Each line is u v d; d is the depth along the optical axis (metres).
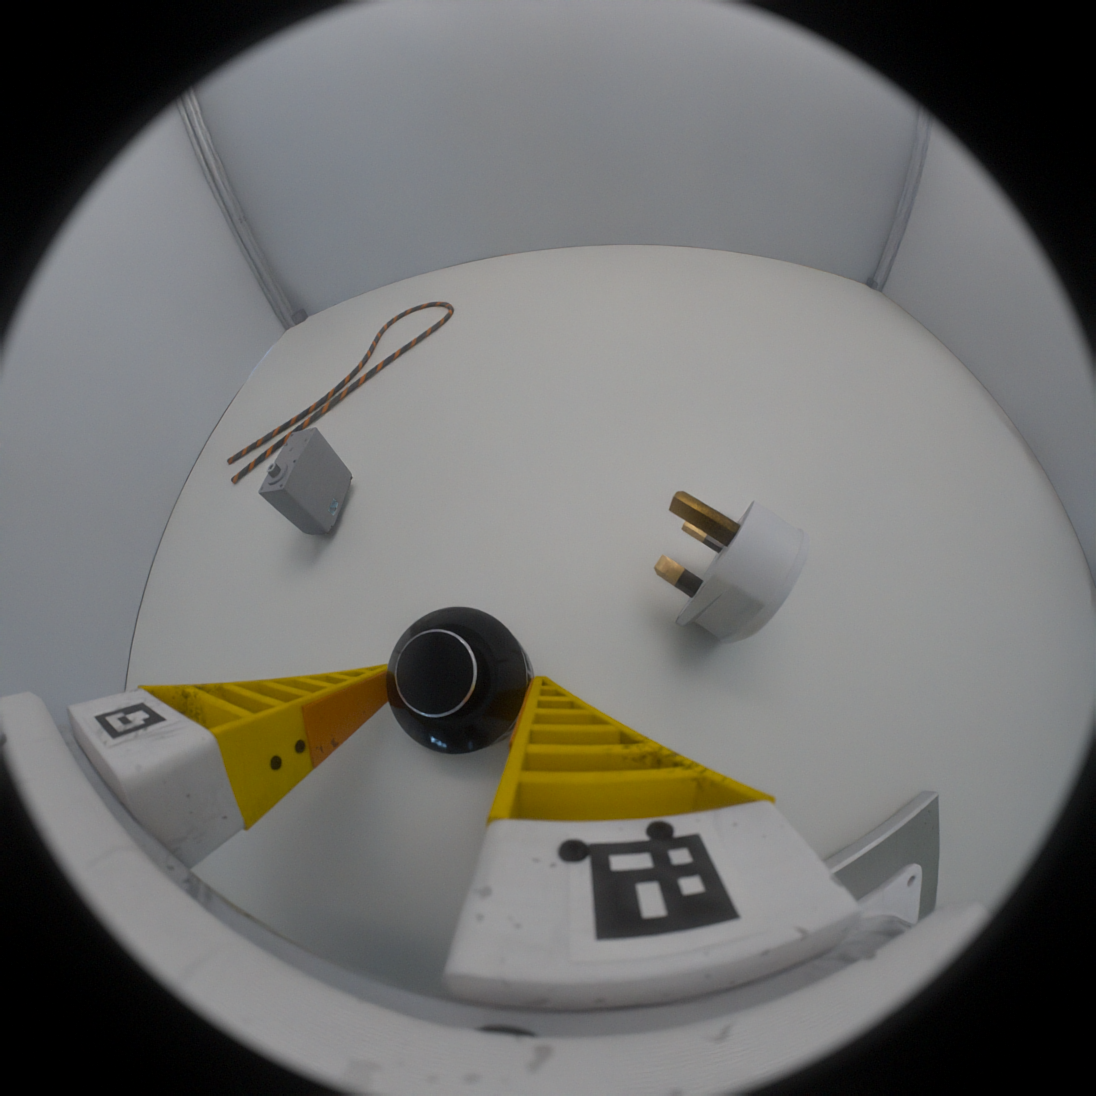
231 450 0.226
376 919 0.074
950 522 0.125
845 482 0.147
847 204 0.231
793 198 0.258
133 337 0.125
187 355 0.202
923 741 0.078
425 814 0.098
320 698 0.071
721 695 0.110
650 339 0.221
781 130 0.160
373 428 0.200
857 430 0.165
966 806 0.050
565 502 0.156
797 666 0.109
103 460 0.121
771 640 0.116
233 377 0.281
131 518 0.155
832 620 0.115
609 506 0.153
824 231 0.293
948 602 0.104
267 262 0.279
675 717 0.108
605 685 0.117
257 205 0.198
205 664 0.131
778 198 0.266
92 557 0.112
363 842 0.092
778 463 0.156
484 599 0.137
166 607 0.153
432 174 0.250
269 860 0.082
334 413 0.218
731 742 0.101
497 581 0.141
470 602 0.137
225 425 0.255
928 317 0.269
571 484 0.161
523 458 0.171
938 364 0.222
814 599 0.121
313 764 0.062
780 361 0.203
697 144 0.217
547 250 0.369
